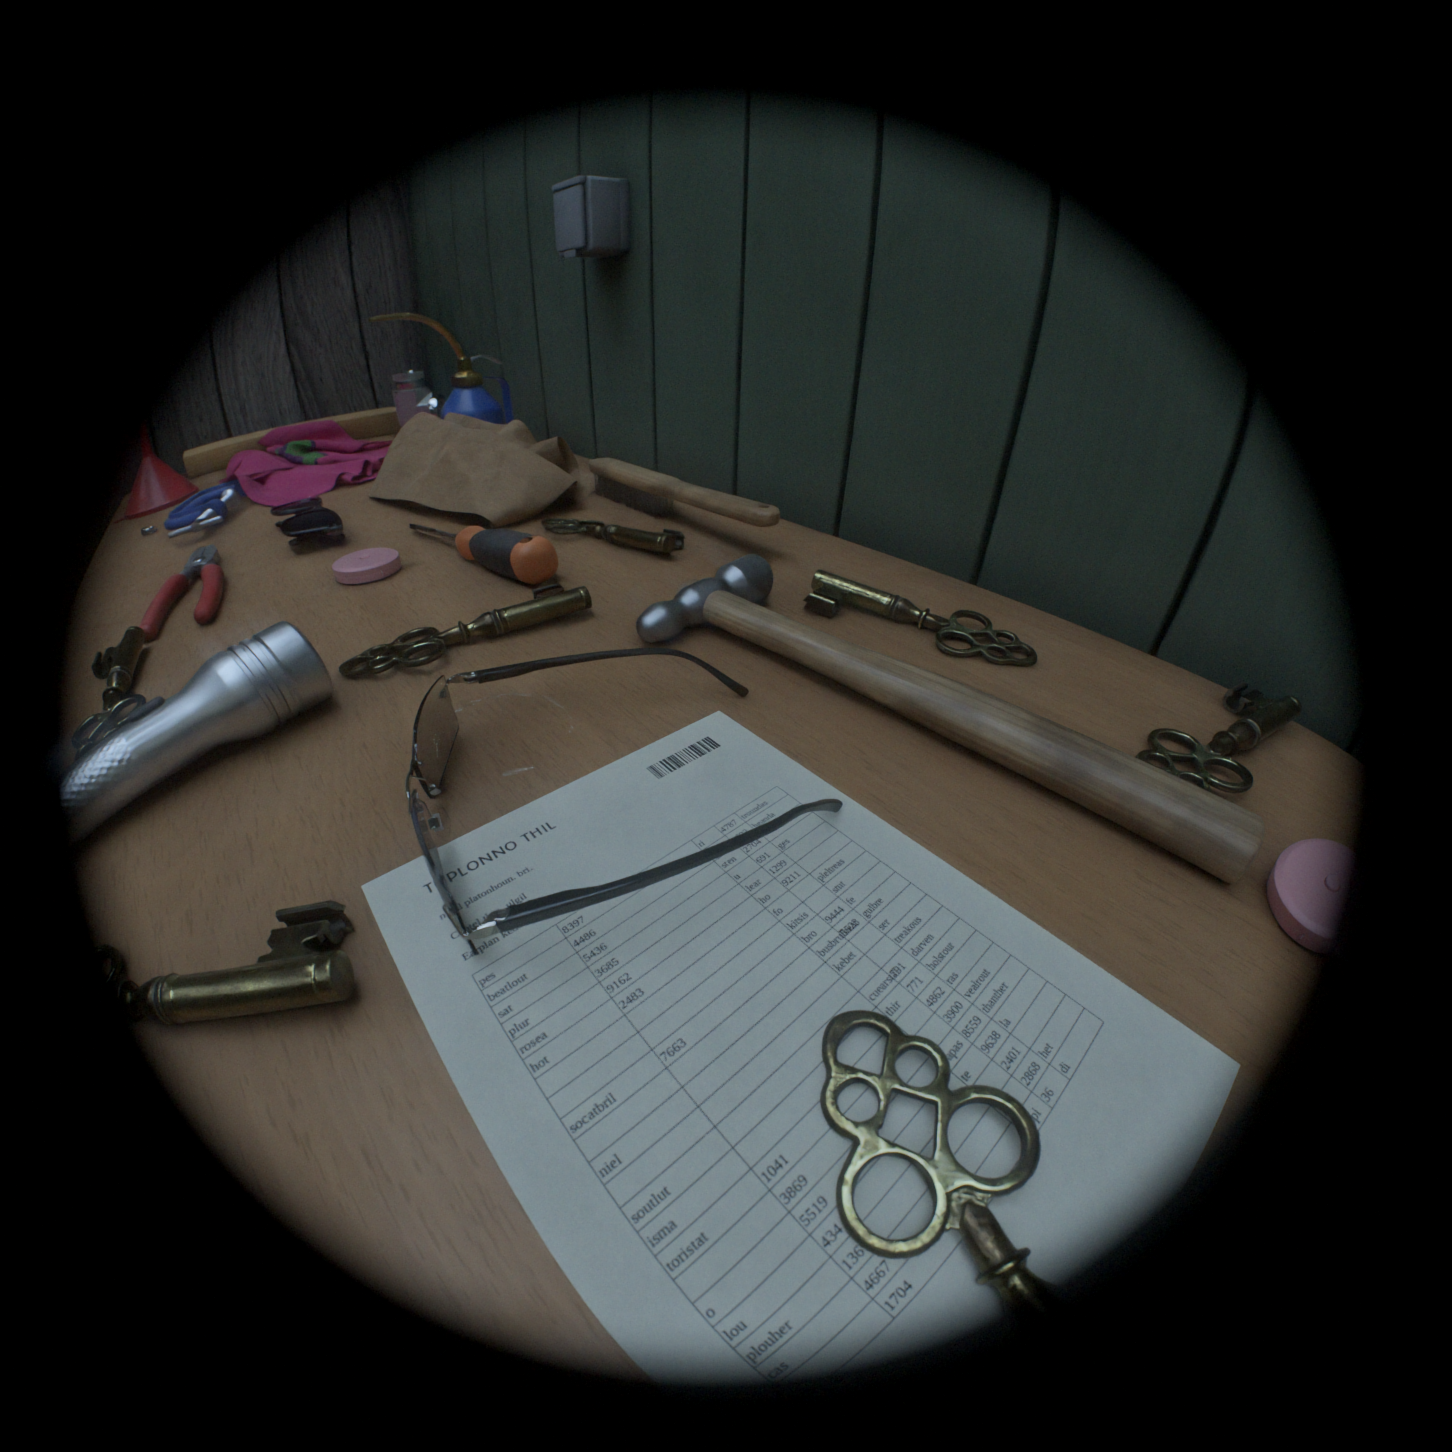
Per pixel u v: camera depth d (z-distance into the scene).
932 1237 0.109
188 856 0.195
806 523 0.528
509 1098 0.138
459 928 0.149
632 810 0.222
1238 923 0.179
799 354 0.457
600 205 0.499
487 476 0.500
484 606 0.368
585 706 0.279
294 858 0.198
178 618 0.361
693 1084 0.143
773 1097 0.140
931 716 0.253
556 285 0.660
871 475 0.456
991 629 0.339
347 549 0.462
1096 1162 0.123
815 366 0.451
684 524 0.511
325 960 0.147
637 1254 0.112
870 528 0.478
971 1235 0.106
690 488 0.473
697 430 0.585
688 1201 0.121
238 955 0.164
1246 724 0.253
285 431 0.838
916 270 0.356
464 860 0.200
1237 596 0.296
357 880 0.191
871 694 0.274
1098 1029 0.152
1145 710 0.287
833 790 0.233
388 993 0.159
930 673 0.265
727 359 0.516
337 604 0.372
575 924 0.181
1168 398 0.282
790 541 0.480
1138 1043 0.148
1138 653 0.338
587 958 0.171
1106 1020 0.154
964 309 0.346
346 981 0.152
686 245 0.490
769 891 0.193
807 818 0.220
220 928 0.171
